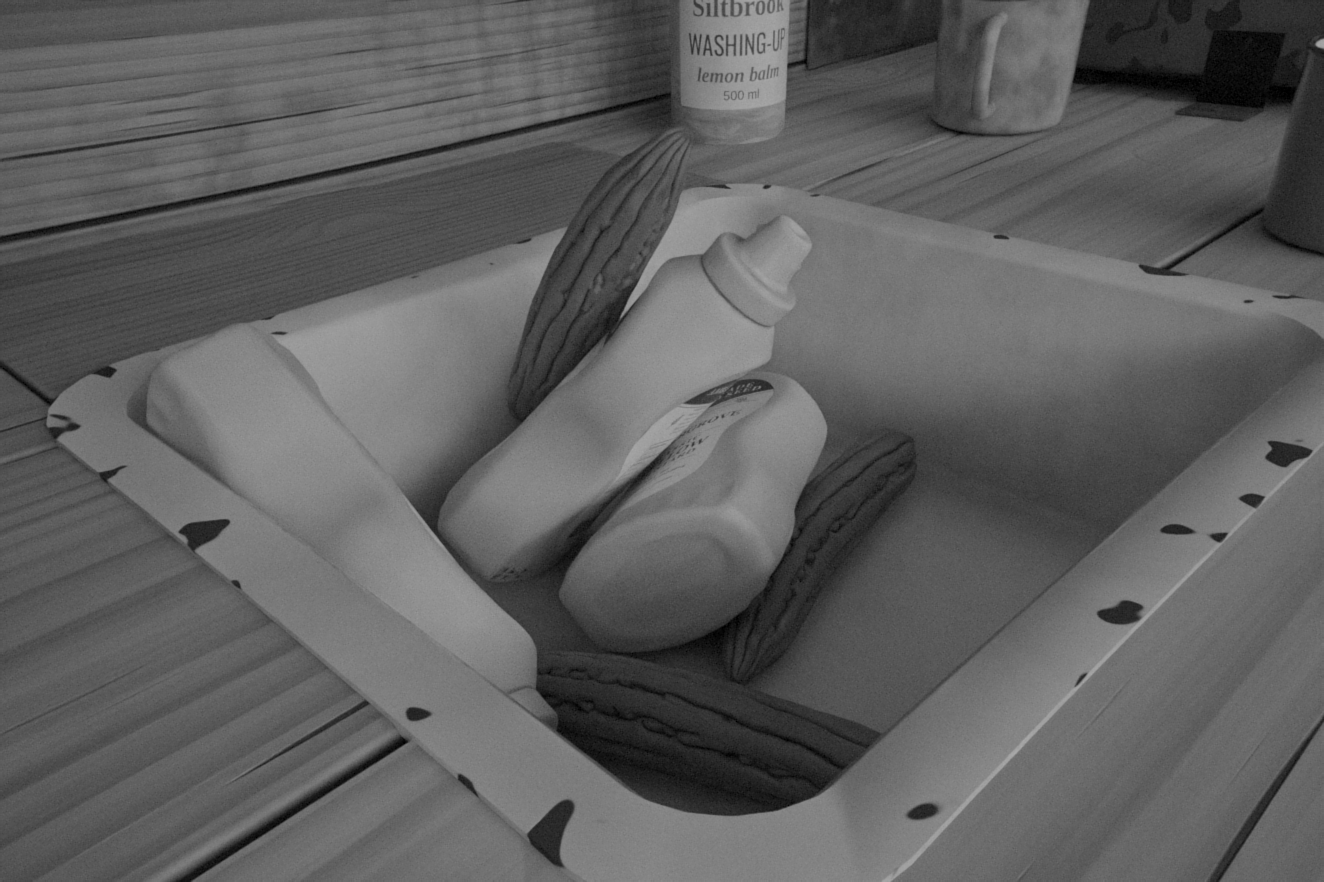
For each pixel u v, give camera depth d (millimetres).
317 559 298
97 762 239
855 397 589
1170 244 506
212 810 226
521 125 693
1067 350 491
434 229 553
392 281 484
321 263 511
